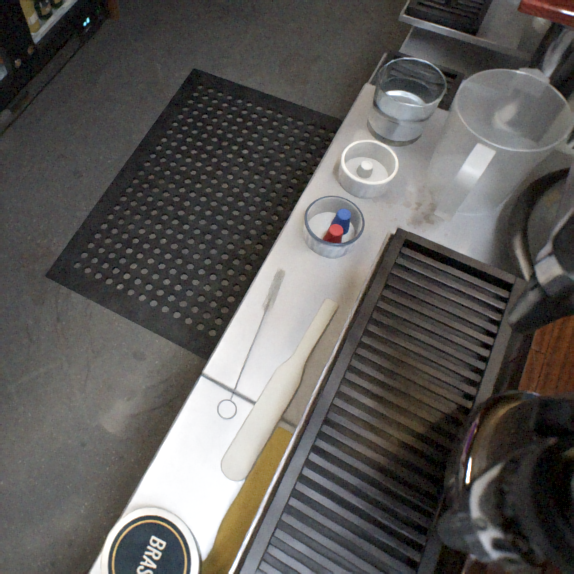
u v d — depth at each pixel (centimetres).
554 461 14.7
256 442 61.6
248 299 70.3
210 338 155.8
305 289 70.5
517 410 40.4
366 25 213.1
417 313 56.4
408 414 51.7
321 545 47.1
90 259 170.4
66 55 209.5
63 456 143.8
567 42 73.7
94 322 161.2
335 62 204.8
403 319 53.7
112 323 160.7
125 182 183.7
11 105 190.2
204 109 196.7
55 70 207.7
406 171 78.2
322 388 53.8
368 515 47.9
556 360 47.8
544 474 14.6
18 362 156.8
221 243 170.2
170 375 152.3
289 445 50.4
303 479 49.6
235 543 56.1
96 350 157.0
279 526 48.0
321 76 201.9
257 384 65.1
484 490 17.1
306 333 67.3
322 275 71.3
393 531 47.2
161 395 149.8
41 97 205.5
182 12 223.2
